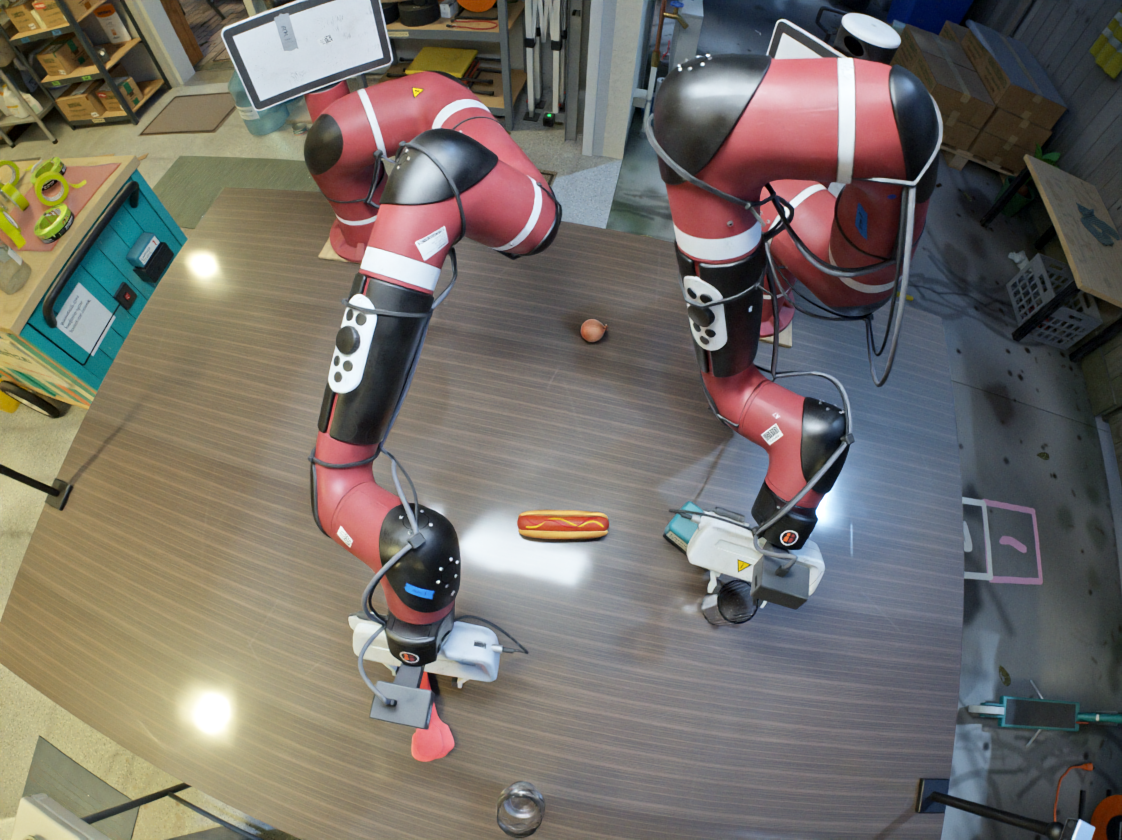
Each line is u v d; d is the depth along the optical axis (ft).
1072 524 5.403
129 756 4.381
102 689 2.423
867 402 3.196
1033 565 5.213
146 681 2.467
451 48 7.903
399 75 7.846
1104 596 4.969
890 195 1.187
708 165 1.305
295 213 3.896
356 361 1.794
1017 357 6.487
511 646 2.633
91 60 8.072
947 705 2.403
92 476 2.981
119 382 3.281
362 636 2.110
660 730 2.448
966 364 6.412
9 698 4.487
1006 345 6.571
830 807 2.227
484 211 1.866
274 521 2.888
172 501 2.924
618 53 6.198
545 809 2.287
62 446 5.909
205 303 3.546
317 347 3.363
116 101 8.645
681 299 3.504
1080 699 4.468
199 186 7.912
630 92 6.729
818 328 3.427
